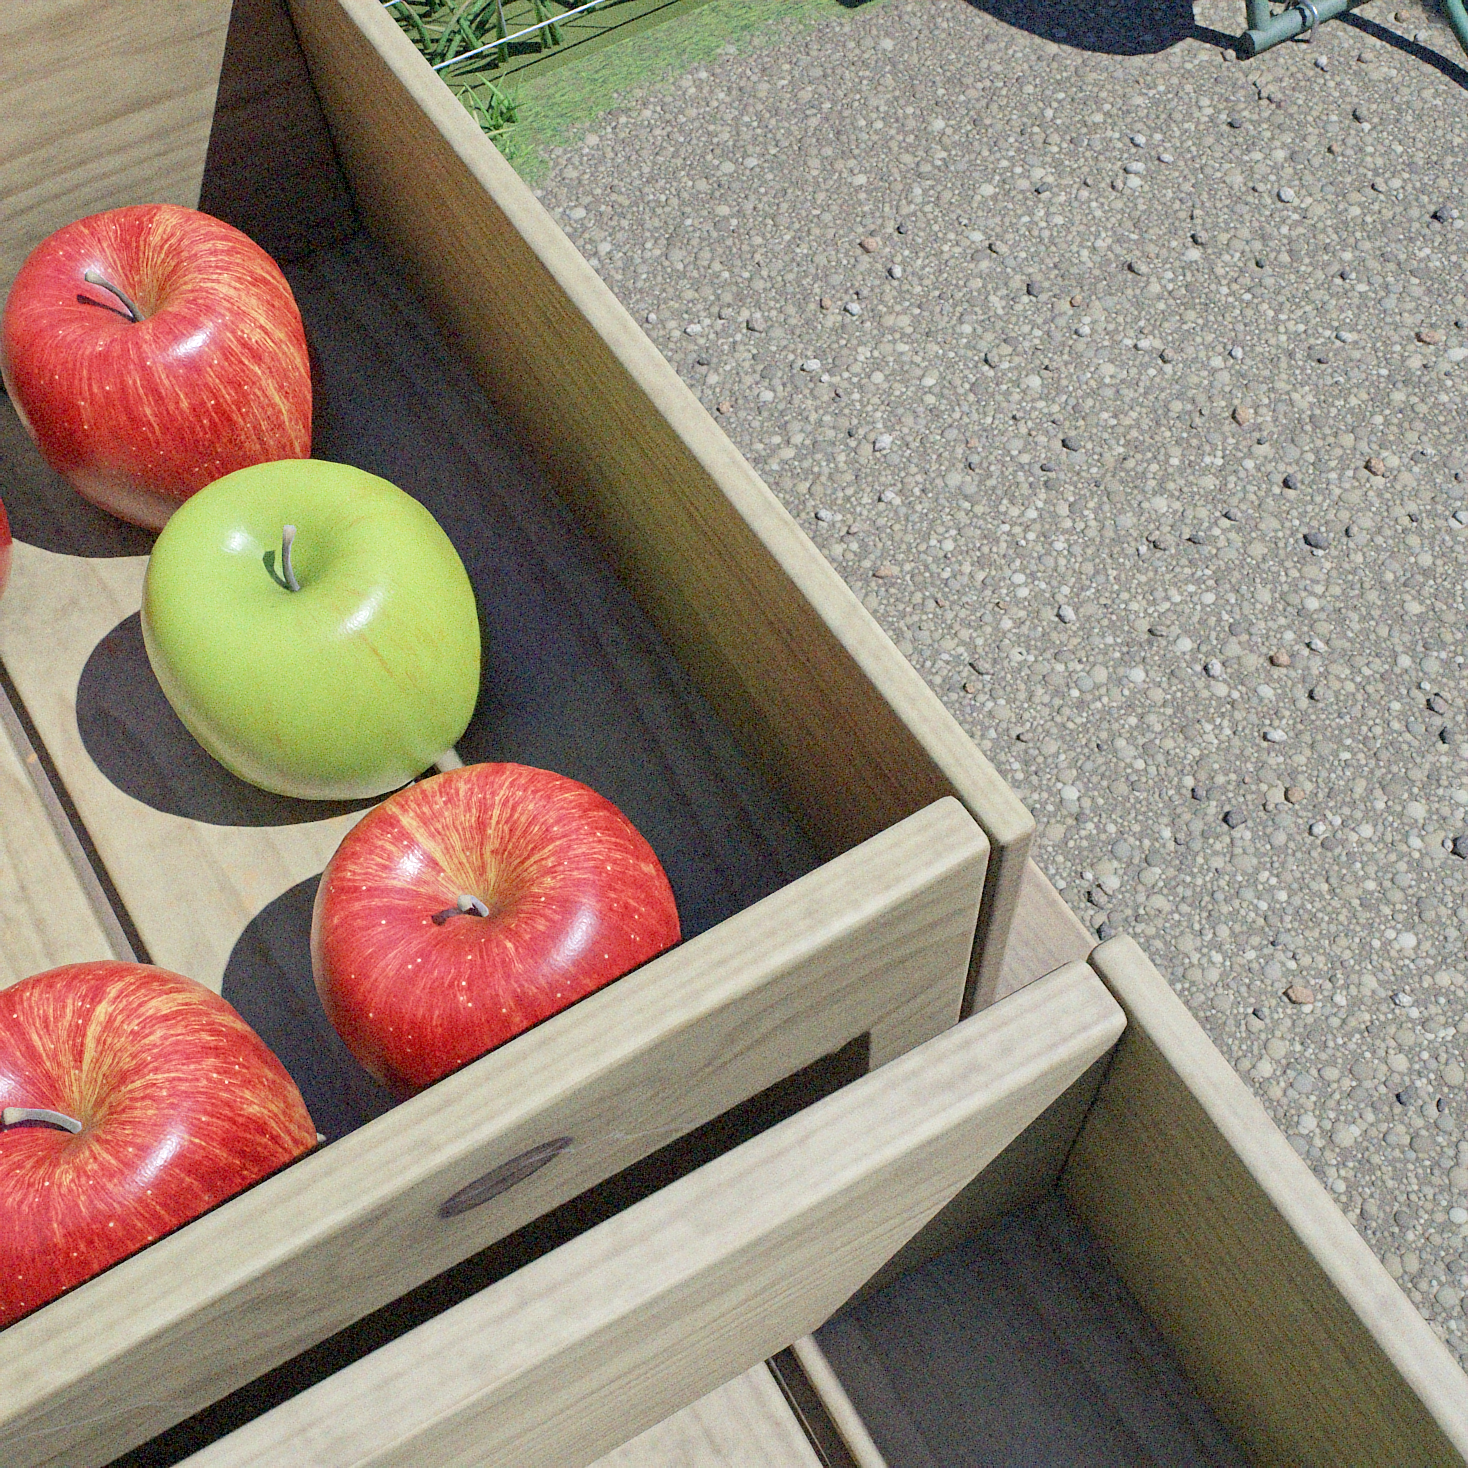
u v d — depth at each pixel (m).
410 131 0.393
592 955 0.330
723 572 0.350
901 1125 0.263
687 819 0.413
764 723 0.385
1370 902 1.213
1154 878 1.229
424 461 0.468
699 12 1.681
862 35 1.655
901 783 0.316
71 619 0.449
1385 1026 1.171
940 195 1.552
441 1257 0.300
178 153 0.456
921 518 1.387
